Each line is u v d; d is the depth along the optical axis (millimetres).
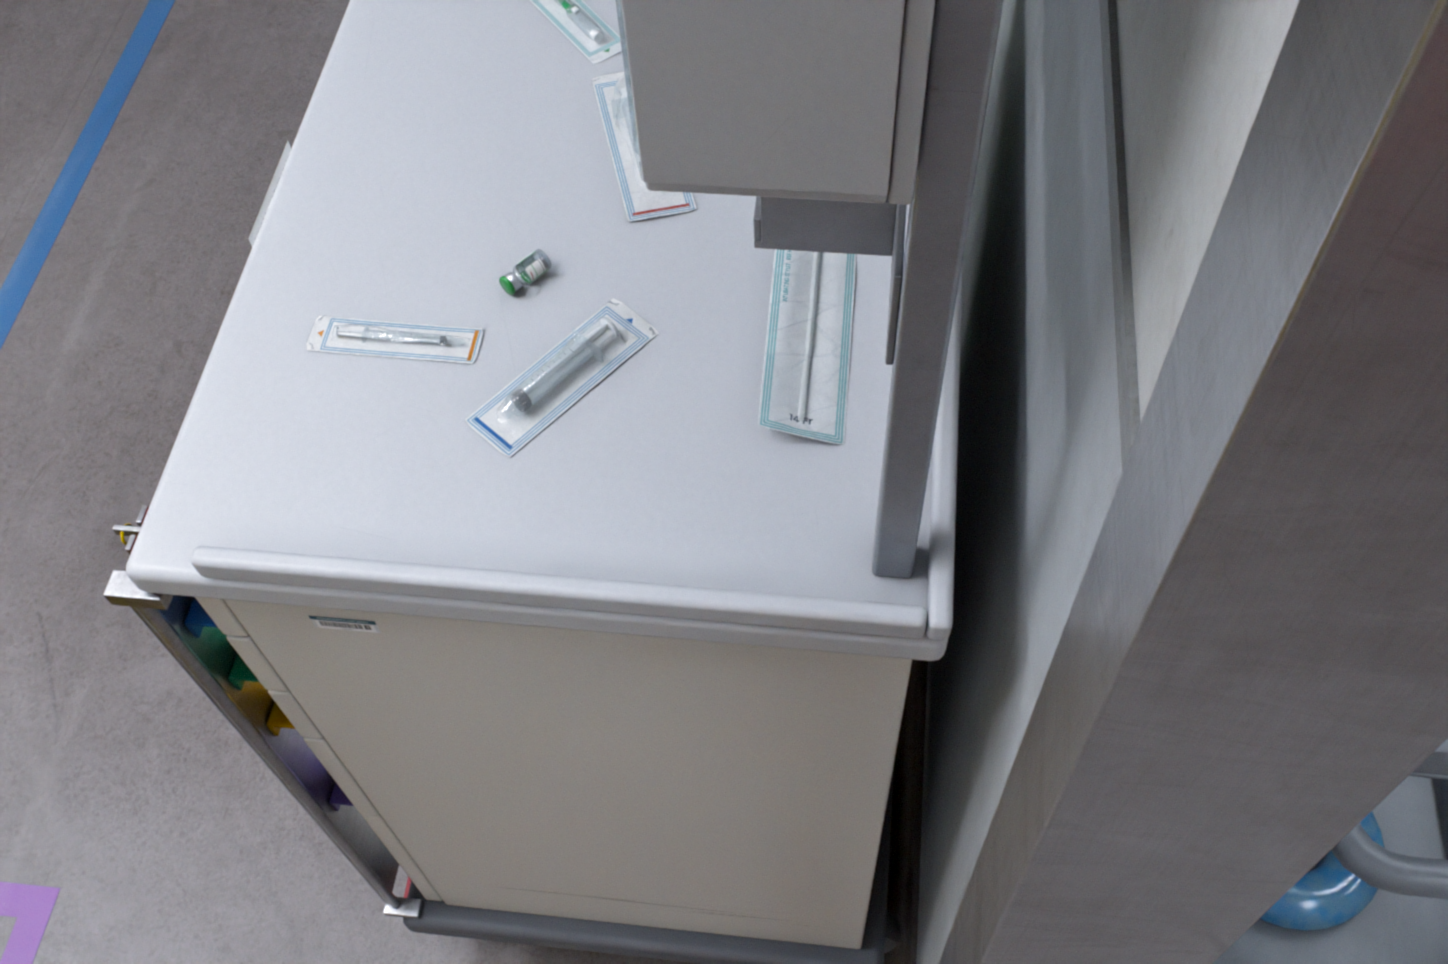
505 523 852
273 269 974
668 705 961
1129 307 573
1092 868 666
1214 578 426
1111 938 760
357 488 870
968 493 1305
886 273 949
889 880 1681
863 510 847
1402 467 367
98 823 1761
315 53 2550
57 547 1989
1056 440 757
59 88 2526
